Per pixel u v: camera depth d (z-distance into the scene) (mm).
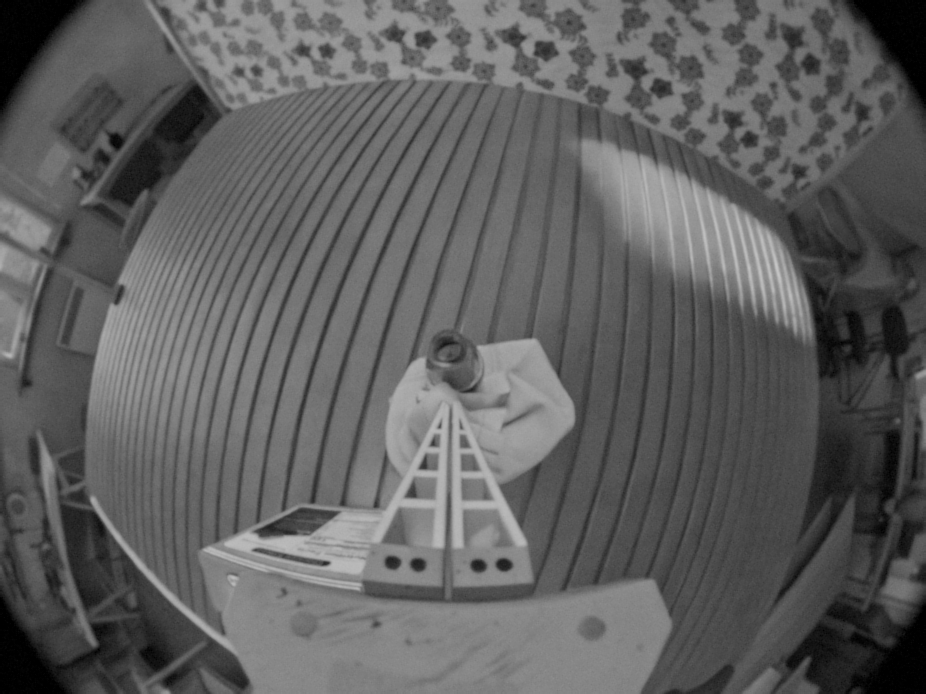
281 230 389
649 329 354
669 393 332
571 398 328
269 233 389
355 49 392
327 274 368
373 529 238
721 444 313
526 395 297
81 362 964
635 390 328
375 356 343
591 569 281
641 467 307
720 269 365
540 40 334
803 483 274
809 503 961
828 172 218
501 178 399
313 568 151
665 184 403
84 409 972
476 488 98
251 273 374
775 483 283
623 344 348
